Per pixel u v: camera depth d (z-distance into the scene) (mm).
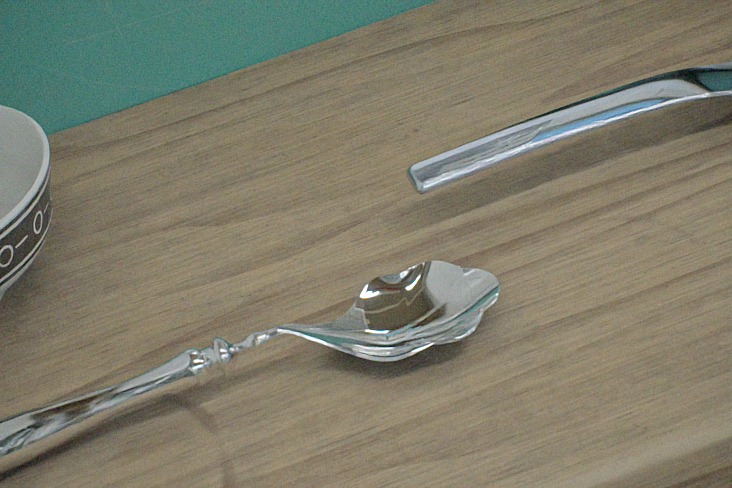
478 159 717
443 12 864
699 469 621
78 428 661
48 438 659
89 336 722
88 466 662
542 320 677
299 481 635
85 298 742
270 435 656
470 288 687
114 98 852
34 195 709
